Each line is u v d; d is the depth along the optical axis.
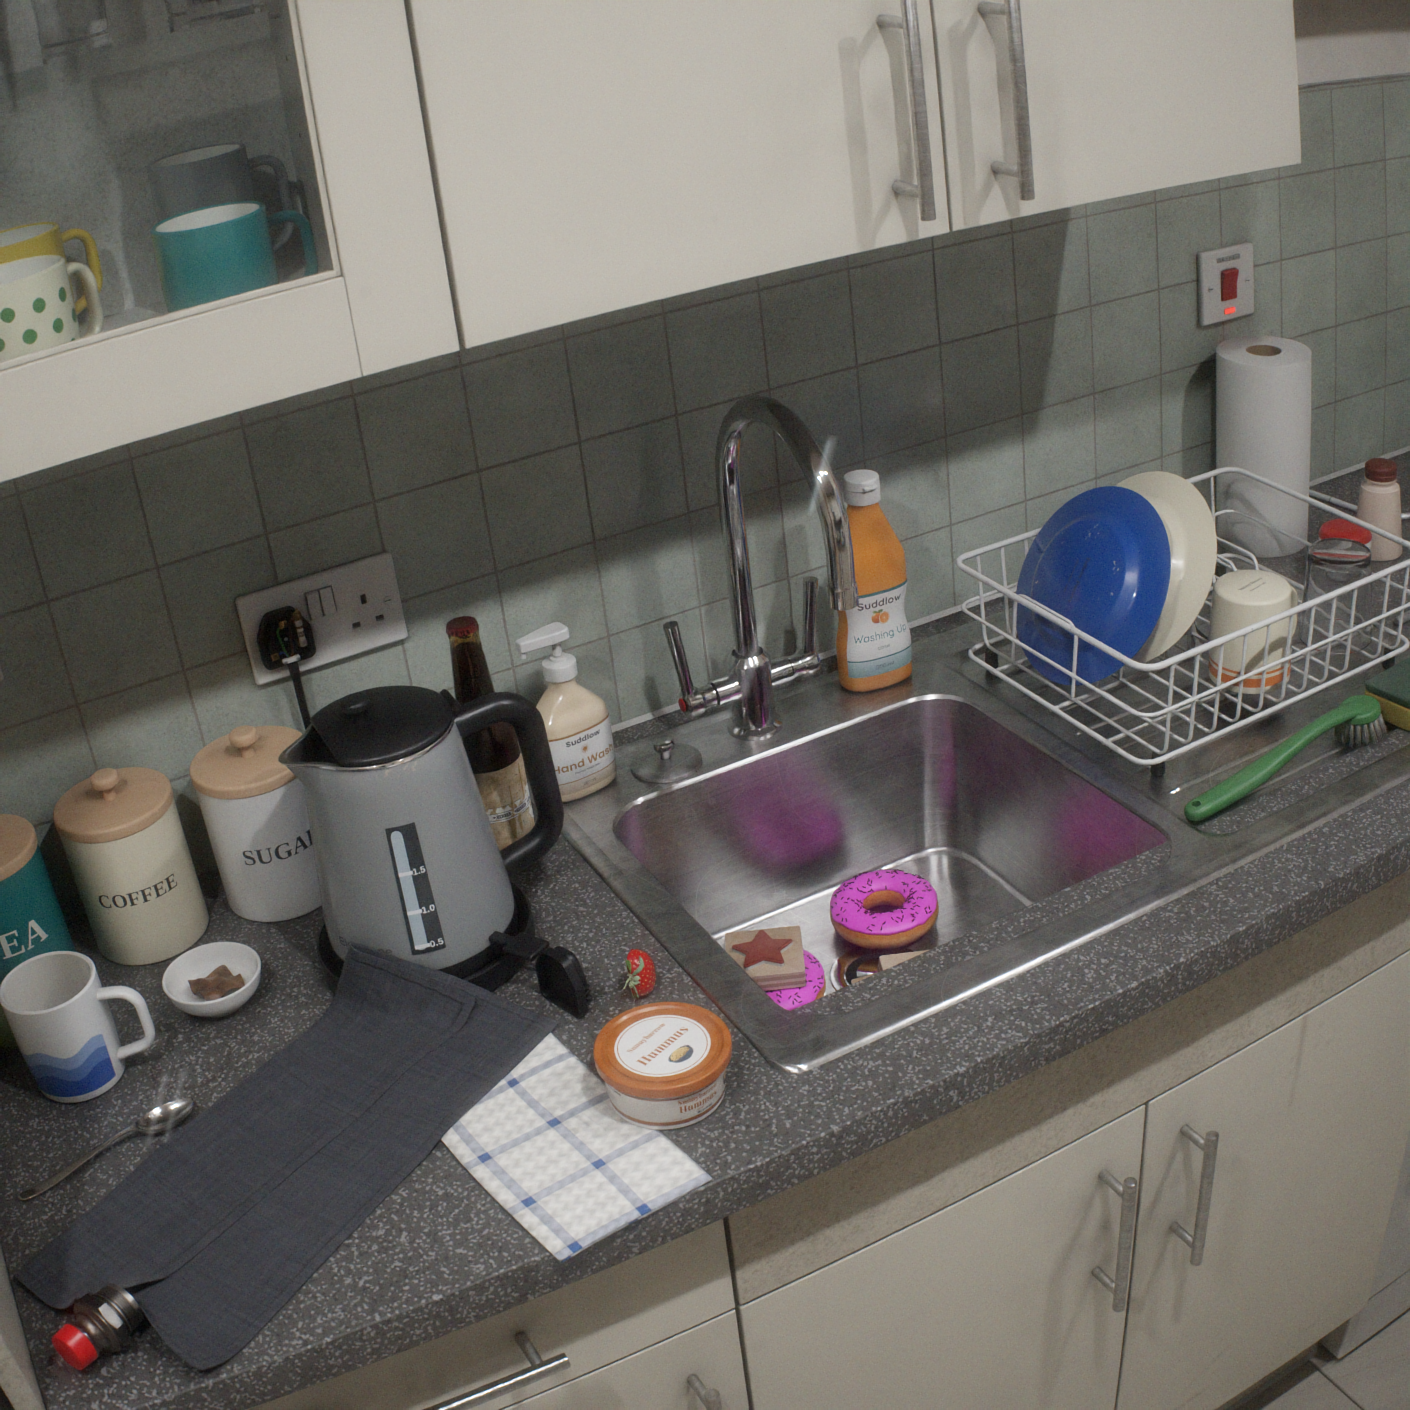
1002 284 1.727
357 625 1.546
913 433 1.746
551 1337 1.192
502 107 1.100
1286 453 1.823
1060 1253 1.437
